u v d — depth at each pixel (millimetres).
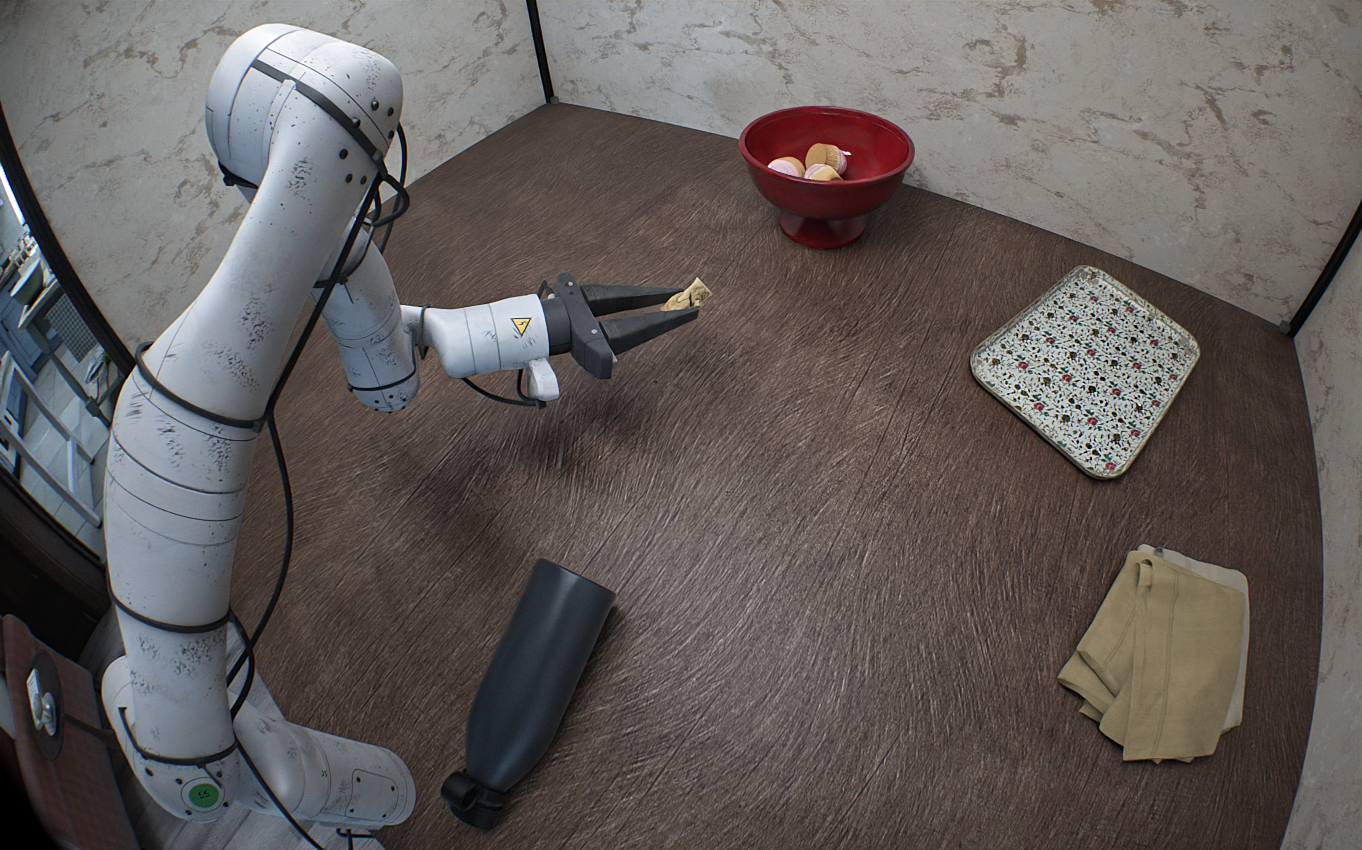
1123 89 720
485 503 577
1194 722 322
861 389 701
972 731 394
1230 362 702
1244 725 321
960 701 418
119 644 741
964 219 975
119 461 124
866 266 878
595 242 937
